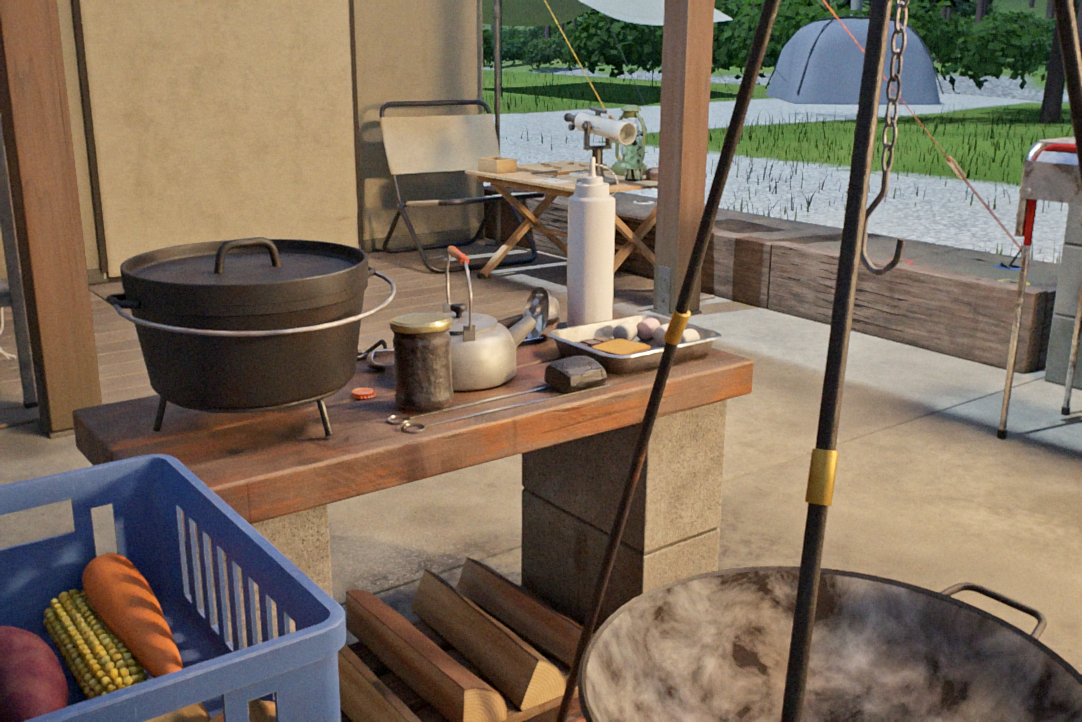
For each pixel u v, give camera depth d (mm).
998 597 1122
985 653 1074
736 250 3855
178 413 1247
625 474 1465
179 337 1082
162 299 1068
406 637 1433
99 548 1952
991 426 2622
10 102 2292
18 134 2312
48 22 2298
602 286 1598
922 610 1129
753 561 1921
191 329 1034
